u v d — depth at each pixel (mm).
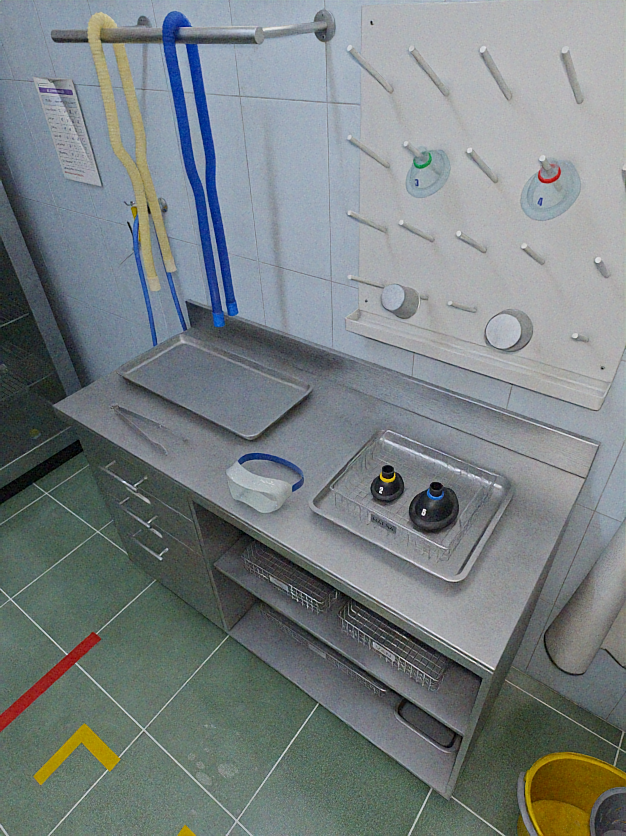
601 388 1078
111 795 1530
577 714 1647
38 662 1850
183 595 1812
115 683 1782
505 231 1021
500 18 849
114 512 1786
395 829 1441
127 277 1936
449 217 1073
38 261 2295
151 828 1465
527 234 999
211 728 1659
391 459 1264
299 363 1583
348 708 1531
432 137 1011
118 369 1581
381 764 1563
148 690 1759
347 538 1095
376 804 1487
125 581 2094
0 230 1984
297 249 1377
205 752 1607
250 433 1324
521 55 858
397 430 1355
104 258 1962
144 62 1355
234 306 1330
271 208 1357
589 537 1300
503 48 868
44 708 1728
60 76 1577
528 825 1238
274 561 1514
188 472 1267
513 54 864
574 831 1418
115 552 2206
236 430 1335
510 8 835
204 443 1347
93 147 1659
